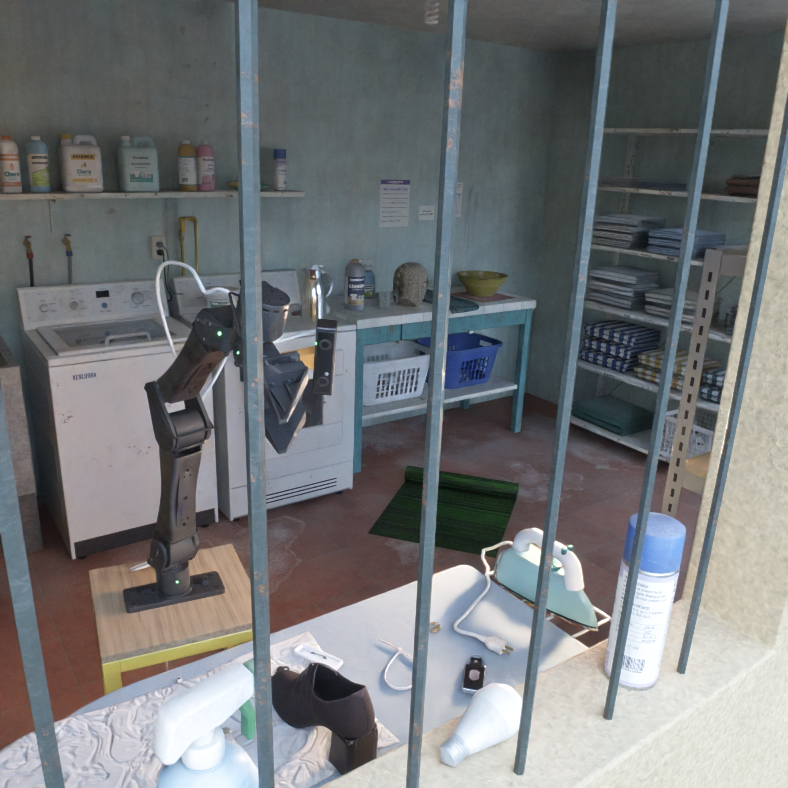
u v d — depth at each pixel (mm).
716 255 1455
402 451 4351
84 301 3299
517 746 733
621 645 786
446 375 4427
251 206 400
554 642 1298
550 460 4301
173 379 1191
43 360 2834
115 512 3070
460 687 1179
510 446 4487
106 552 3146
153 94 3404
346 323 3491
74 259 3413
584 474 4126
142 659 1276
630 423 4379
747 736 978
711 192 3849
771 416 902
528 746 779
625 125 4435
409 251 4528
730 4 3040
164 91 3429
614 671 799
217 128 3626
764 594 946
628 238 4111
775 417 898
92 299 3320
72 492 2937
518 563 1461
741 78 3790
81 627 2646
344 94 3972
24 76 3076
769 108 3696
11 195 3008
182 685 1153
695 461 1645
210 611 1377
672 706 843
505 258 5014
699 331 1514
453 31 445
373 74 4037
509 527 3504
